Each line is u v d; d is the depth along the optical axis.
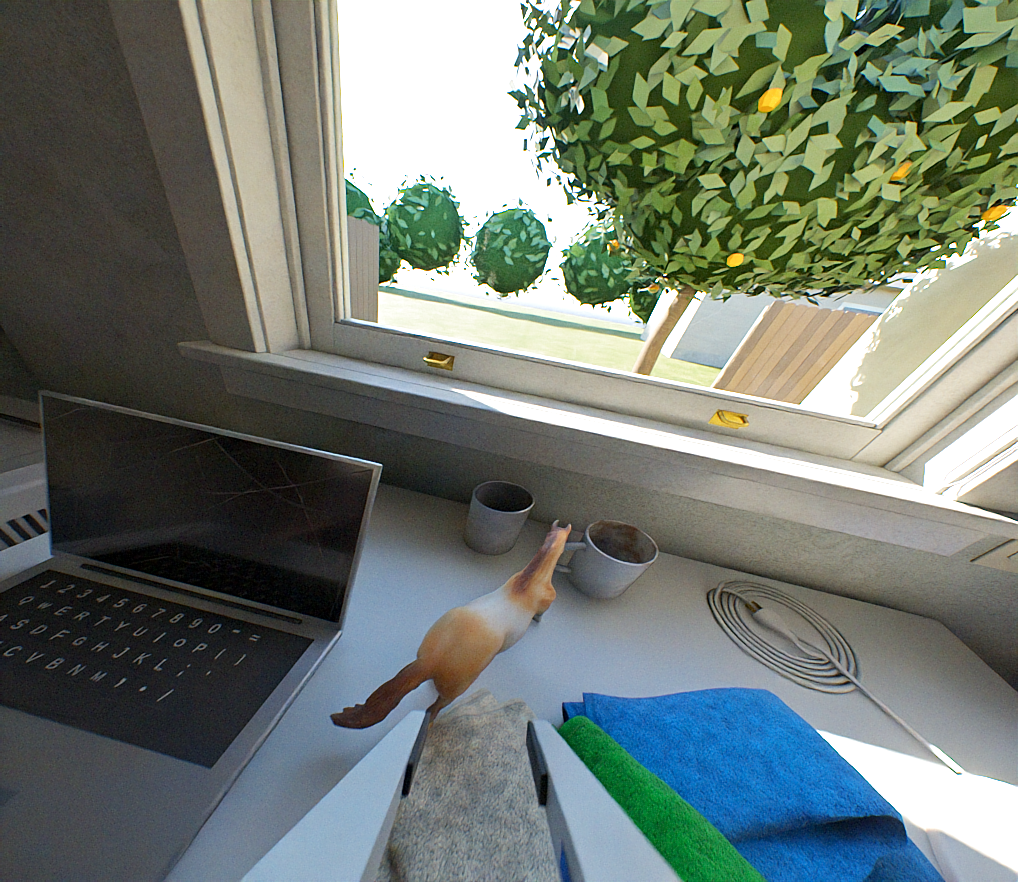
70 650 0.267
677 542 0.523
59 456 0.303
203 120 0.325
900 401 0.413
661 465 0.435
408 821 0.201
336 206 0.426
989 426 0.368
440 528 0.484
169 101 0.322
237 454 0.279
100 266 0.462
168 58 0.304
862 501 0.375
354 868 0.060
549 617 0.378
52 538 0.330
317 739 0.250
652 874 0.063
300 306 0.489
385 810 0.074
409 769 0.094
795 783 0.222
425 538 0.460
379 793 0.079
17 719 0.227
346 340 0.520
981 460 0.364
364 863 0.061
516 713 0.267
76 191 0.409
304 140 0.385
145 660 0.269
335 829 0.068
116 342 0.536
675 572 0.479
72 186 0.407
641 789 0.205
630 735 0.248
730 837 0.198
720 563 0.529
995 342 0.356
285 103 0.370
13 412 0.497
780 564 0.504
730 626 0.401
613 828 0.074
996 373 0.371
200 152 0.342
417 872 0.181
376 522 0.474
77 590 0.312
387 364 0.529
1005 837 0.246
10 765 0.208
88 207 0.418
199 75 0.309
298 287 0.474
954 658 0.417
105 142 0.370
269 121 0.370
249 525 0.296
